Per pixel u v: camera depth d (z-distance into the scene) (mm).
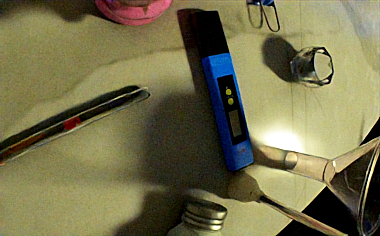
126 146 181
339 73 291
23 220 149
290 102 249
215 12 189
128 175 184
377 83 357
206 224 171
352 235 1251
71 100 162
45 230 157
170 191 199
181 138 200
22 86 145
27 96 147
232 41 213
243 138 207
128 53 176
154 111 188
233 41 213
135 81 180
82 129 167
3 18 131
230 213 227
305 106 260
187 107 200
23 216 149
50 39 150
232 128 205
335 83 287
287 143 251
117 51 173
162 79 189
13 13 134
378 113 365
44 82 152
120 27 171
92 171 172
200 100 204
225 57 195
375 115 358
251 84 225
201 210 173
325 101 278
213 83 193
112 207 180
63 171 162
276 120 242
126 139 181
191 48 197
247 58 221
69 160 164
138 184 187
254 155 233
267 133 238
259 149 235
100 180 175
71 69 160
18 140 146
